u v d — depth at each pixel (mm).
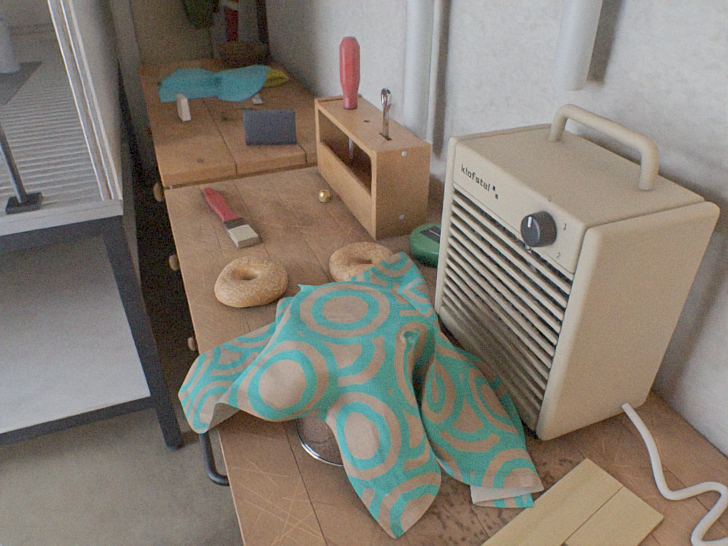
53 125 1467
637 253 374
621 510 419
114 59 1883
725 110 405
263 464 463
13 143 1357
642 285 396
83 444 1525
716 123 414
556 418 449
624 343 428
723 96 404
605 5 488
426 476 419
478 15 671
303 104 1304
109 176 1056
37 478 1431
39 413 1313
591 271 367
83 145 1338
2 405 1334
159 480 1429
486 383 509
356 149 961
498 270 477
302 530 413
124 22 2727
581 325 394
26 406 1332
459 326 567
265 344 588
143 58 2855
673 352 499
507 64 639
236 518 1340
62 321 1609
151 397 1383
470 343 548
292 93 1382
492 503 429
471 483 438
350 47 802
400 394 401
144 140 3060
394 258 682
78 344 1524
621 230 359
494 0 635
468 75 720
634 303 404
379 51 964
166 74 1504
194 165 1000
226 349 582
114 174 1058
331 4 1137
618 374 449
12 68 1950
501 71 652
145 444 1526
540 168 441
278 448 477
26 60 2137
